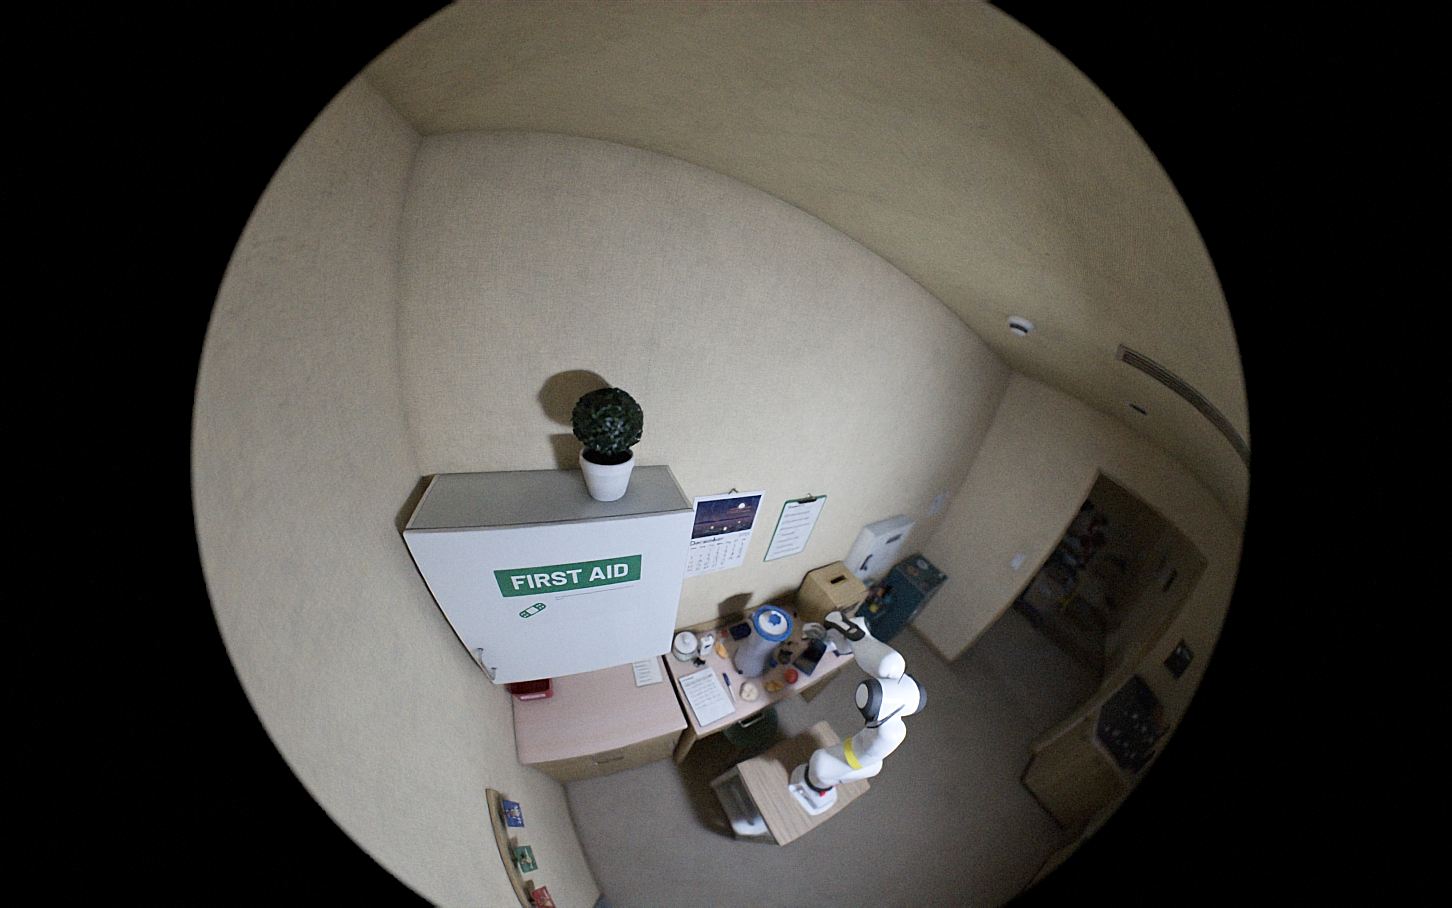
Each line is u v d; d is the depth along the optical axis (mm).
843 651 990
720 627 1301
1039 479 1499
